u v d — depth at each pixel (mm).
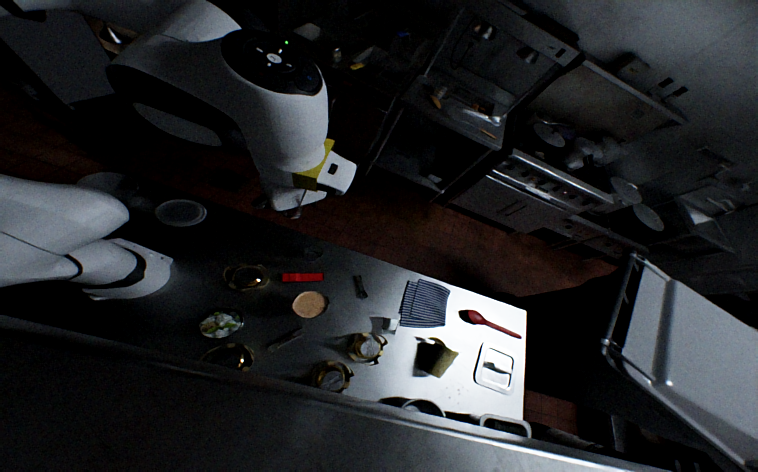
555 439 956
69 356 95
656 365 906
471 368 841
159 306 636
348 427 114
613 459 173
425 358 805
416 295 899
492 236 2514
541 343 1245
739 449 832
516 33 1394
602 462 150
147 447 91
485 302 996
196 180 1738
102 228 397
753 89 1587
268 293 738
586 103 1803
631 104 1740
